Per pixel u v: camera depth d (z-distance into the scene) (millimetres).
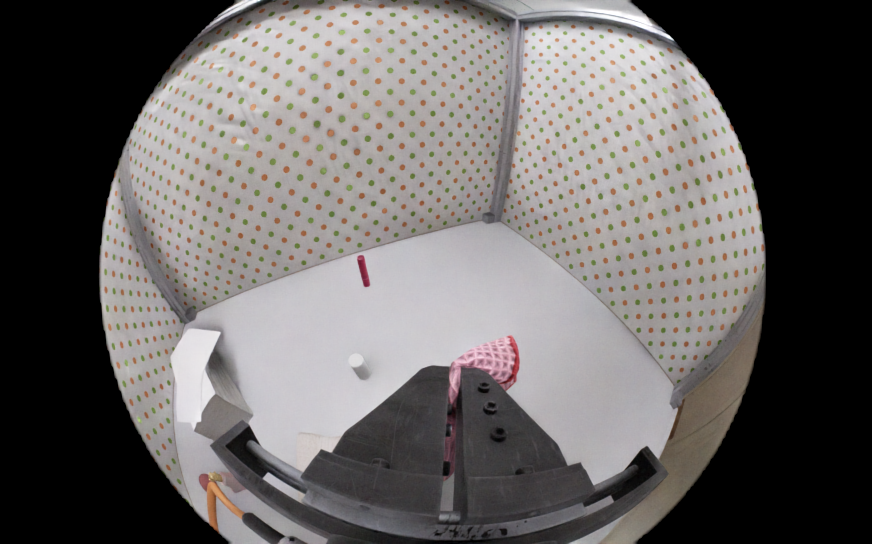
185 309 353
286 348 389
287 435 247
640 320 392
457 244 714
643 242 350
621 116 266
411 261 637
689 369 201
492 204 819
